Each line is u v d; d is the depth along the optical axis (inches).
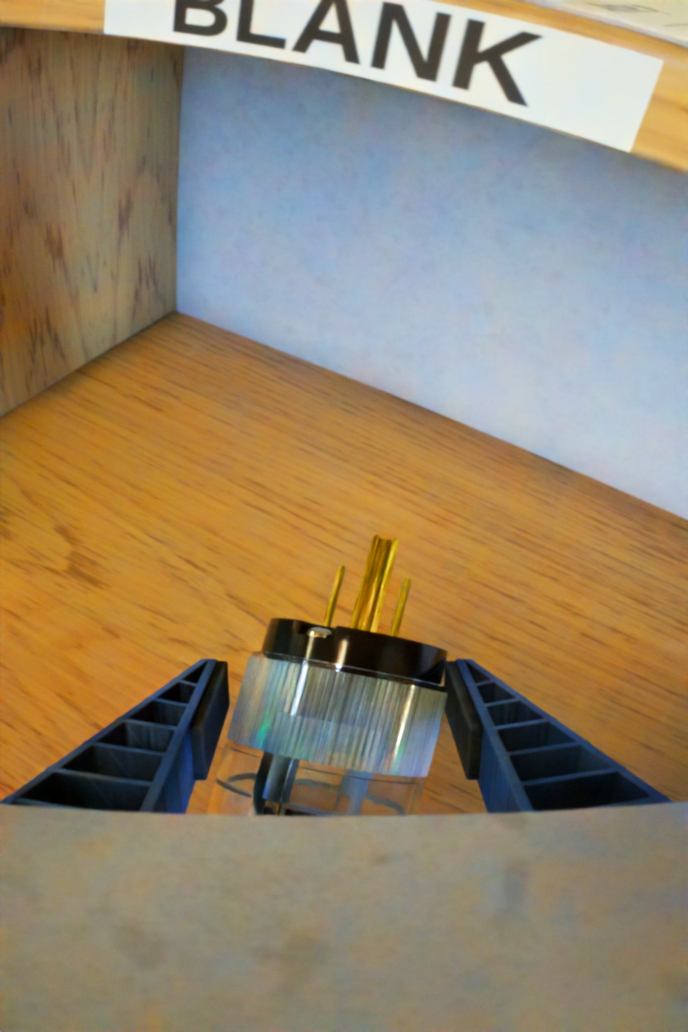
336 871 2.10
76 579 9.68
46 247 10.27
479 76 2.93
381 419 12.58
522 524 11.36
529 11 2.71
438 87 3.05
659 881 1.99
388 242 10.96
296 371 13.18
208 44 3.34
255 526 10.68
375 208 10.64
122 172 10.64
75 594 9.53
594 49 2.62
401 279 11.33
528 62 2.79
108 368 12.65
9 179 8.92
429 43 2.90
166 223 12.28
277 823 2.35
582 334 10.56
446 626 9.93
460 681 5.67
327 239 11.41
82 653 8.97
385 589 5.67
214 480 11.18
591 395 11.20
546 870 2.08
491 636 9.91
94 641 9.10
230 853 2.17
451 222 10.26
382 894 1.99
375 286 11.64
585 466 12.18
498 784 4.36
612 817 2.36
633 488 12.02
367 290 11.77
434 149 9.56
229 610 9.68
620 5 3.34
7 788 7.68
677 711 9.43
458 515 11.32
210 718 5.18
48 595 9.46
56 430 11.49
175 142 11.19
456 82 2.99
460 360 11.90
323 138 10.16
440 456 12.15
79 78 8.74
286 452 11.77
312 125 10.07
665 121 2.72
